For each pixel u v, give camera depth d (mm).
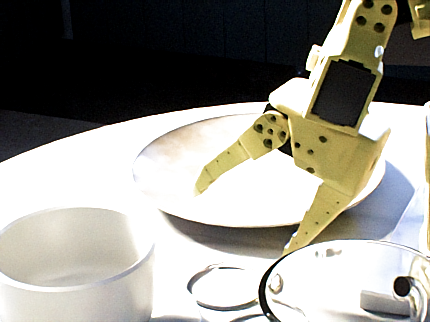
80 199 789
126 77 2945
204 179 653
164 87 2871
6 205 785
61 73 2990
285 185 784
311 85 591
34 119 2719
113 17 2897
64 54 3013
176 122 903
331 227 738
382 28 564
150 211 769
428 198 617
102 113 2736
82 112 2746
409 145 846
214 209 747
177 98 2801
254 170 808
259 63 2785
